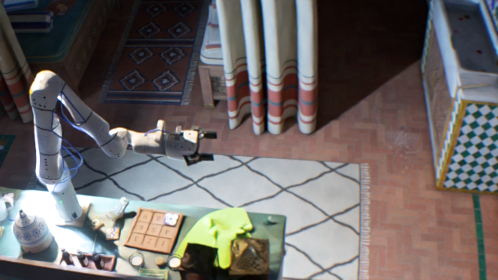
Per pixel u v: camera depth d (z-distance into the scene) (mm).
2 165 3921
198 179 3344
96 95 4093
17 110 4130
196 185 3321
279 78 3020
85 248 2304
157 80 3996
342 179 3016
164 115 3768
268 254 1827
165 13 4484
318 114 3372
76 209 2359
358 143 3137
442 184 2705
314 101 3100
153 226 2263
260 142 3381
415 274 2513
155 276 2100
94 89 4140
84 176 3629
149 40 4314
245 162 3314
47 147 2031
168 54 4143
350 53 3616
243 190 3194
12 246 2421
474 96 2188
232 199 3180
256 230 2109
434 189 2761
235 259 1817
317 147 3219
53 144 2023
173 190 3350
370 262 2653
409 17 3663
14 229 2311
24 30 3989
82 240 2333
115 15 4670
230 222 2166
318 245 2817
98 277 2068
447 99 2591
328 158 3144
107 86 4120
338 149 3159
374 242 2713
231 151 3408
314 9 2617
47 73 1858
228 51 3039
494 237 2439
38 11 3927
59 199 2290
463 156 2492
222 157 3392
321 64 3633
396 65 3417
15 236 2320
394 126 3120
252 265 1822
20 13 3968
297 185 3094
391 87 3314
